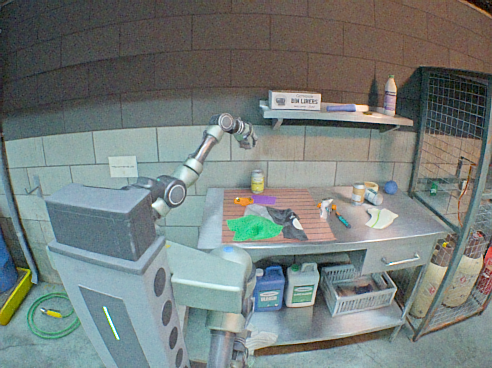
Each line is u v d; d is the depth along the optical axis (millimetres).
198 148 1099
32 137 1476
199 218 1726
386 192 1576
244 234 1165
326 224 1260
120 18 1283
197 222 1735
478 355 1141
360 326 1409
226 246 749
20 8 1144
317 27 1363
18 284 1643
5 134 1446
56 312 1616
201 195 1674
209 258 675
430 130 1591
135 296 501
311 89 1487
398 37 1378
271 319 1514
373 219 1288
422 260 1204
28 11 1167
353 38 1386
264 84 1469
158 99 1466
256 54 1409
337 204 1453
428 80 1425
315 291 1572
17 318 1436
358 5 1312
